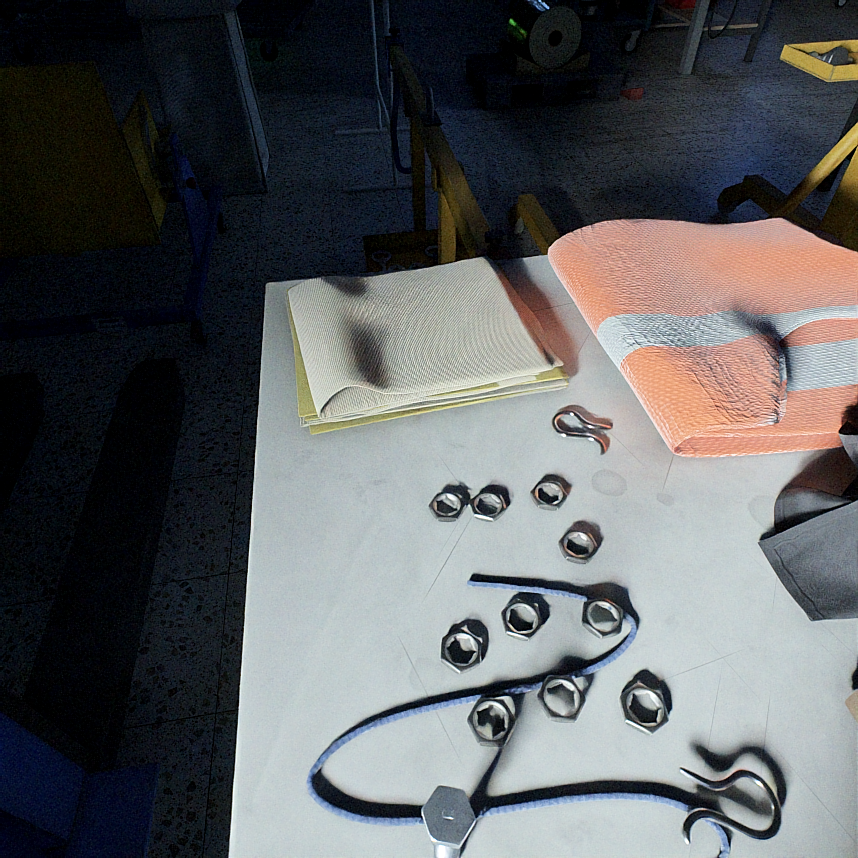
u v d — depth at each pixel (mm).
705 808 295
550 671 351
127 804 862
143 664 1190
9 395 1631
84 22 4405
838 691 340
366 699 341
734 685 343
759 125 3214
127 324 1789
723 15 4057
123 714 1087
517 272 663
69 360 1879
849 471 454
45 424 1677
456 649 361
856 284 592
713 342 494
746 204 2563
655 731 323
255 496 446
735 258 603
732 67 3962
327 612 379
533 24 3280
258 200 2668
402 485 451
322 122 3360
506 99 3430
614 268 548
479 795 307
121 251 2361
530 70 3427
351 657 358
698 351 479
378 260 2007
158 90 2367
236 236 2435
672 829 295
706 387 442
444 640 359
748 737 324
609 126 3244
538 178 2787
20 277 2233
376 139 3166
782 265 603
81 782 879
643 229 596
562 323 594
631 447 475
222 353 1892
